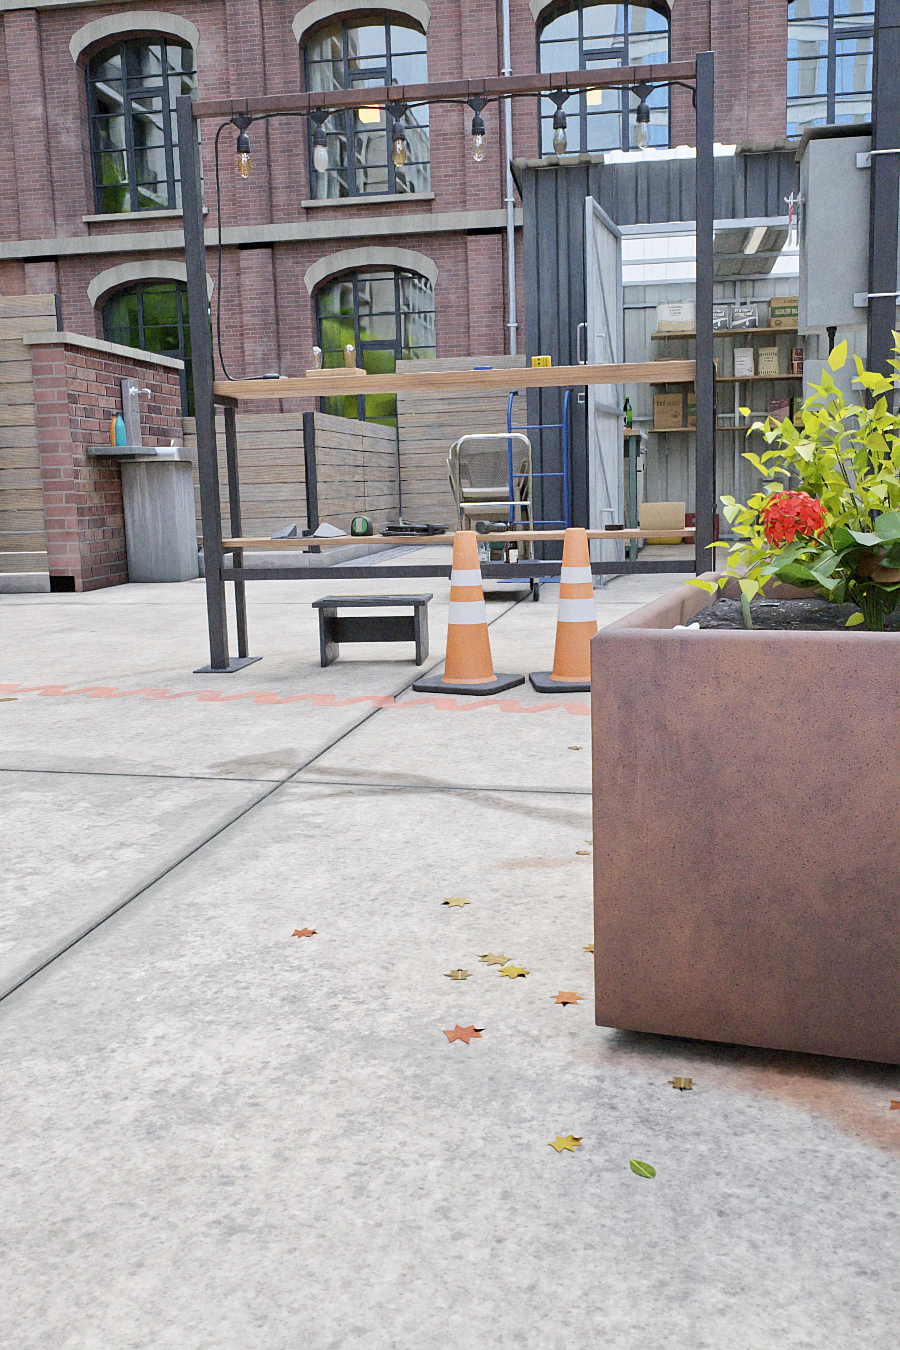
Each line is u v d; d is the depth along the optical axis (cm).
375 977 147.3
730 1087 118.3
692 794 118.3
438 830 208.9
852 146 354.7
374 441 1068.3
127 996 143.9
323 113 369.0
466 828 209.6
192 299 382.4
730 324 1071.4
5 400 727.3
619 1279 90.4
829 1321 85.3
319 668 399.7
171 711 329.5
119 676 395.2
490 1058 125.7
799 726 113.7
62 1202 102.4
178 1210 100.7
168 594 705.1
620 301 717.9
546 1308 87.5
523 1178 103.9
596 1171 104.6
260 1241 96.3
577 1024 132.9
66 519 731.8
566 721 299.8
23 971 152.4
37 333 713.5
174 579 795.6
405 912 169.3
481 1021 134.4
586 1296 88.6
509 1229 96.8
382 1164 106.7
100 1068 126.0
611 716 119.9
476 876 183.9
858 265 359.6
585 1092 118.1
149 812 226.2
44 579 740.2
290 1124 113.8
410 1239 95.9
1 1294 90.8
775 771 115.2
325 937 160.8
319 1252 94.7
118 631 524.0
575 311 735.6
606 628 120.4
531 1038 129.9
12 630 540.2
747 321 1046.0
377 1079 121.9
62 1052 129.9
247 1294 90.0
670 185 714.3
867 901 114.1
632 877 121.7
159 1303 89.3
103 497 765.3
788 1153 106.5
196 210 377.8
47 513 733.1
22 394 725.1
